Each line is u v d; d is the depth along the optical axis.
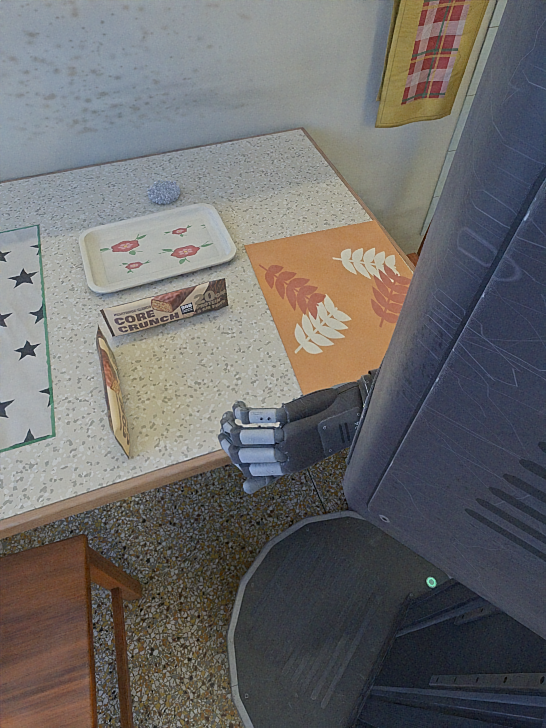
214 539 1.226
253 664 0.854
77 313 0.706
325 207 0.869
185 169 0.949
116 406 0.542
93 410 0.602
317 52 0.959
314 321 0.692
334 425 0.363
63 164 0.961
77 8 0.770
